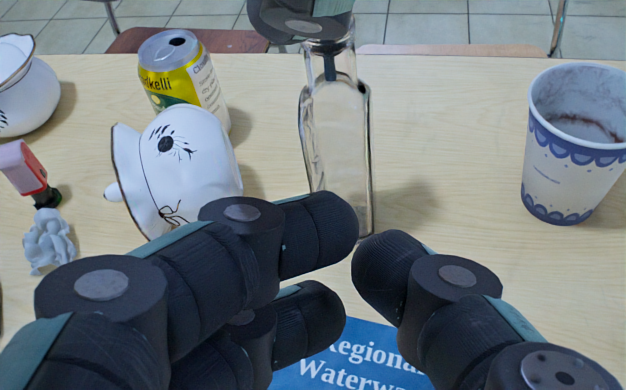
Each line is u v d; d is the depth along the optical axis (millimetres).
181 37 474
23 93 536
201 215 122
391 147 495
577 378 95
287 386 358
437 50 1051
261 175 492
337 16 129
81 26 2183
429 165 474
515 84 530
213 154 388
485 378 104
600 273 385
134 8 2221
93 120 578
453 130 499
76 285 90
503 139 484
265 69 597
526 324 118
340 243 136
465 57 568
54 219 460
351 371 359
